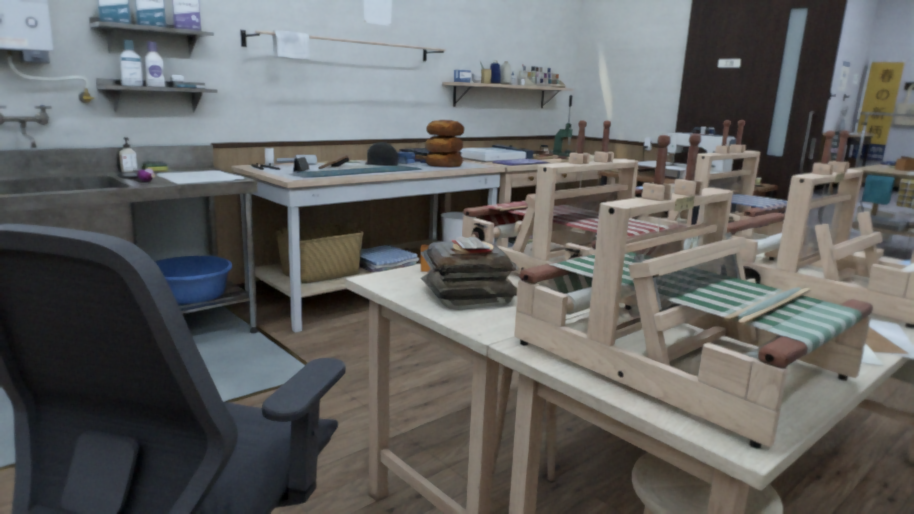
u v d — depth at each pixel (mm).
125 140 3050
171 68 3187
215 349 2984
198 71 3276
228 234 3579
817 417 1094
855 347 1219
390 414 2453
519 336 1357
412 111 4246
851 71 9530
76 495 1075
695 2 4356
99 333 1003
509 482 2054
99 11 2849
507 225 2027
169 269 3253
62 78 2825
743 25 4133
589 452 2246
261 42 3462
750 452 976
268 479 1219
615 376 1175
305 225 3896
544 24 4905
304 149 3777
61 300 985
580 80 5247
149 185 2757
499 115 4798
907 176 5099
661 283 1154
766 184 4096
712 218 1403
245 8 3365
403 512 1887
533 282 1310
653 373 1110
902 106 9493
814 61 3843
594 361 1208
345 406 2500
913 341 1472
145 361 1011
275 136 3637
